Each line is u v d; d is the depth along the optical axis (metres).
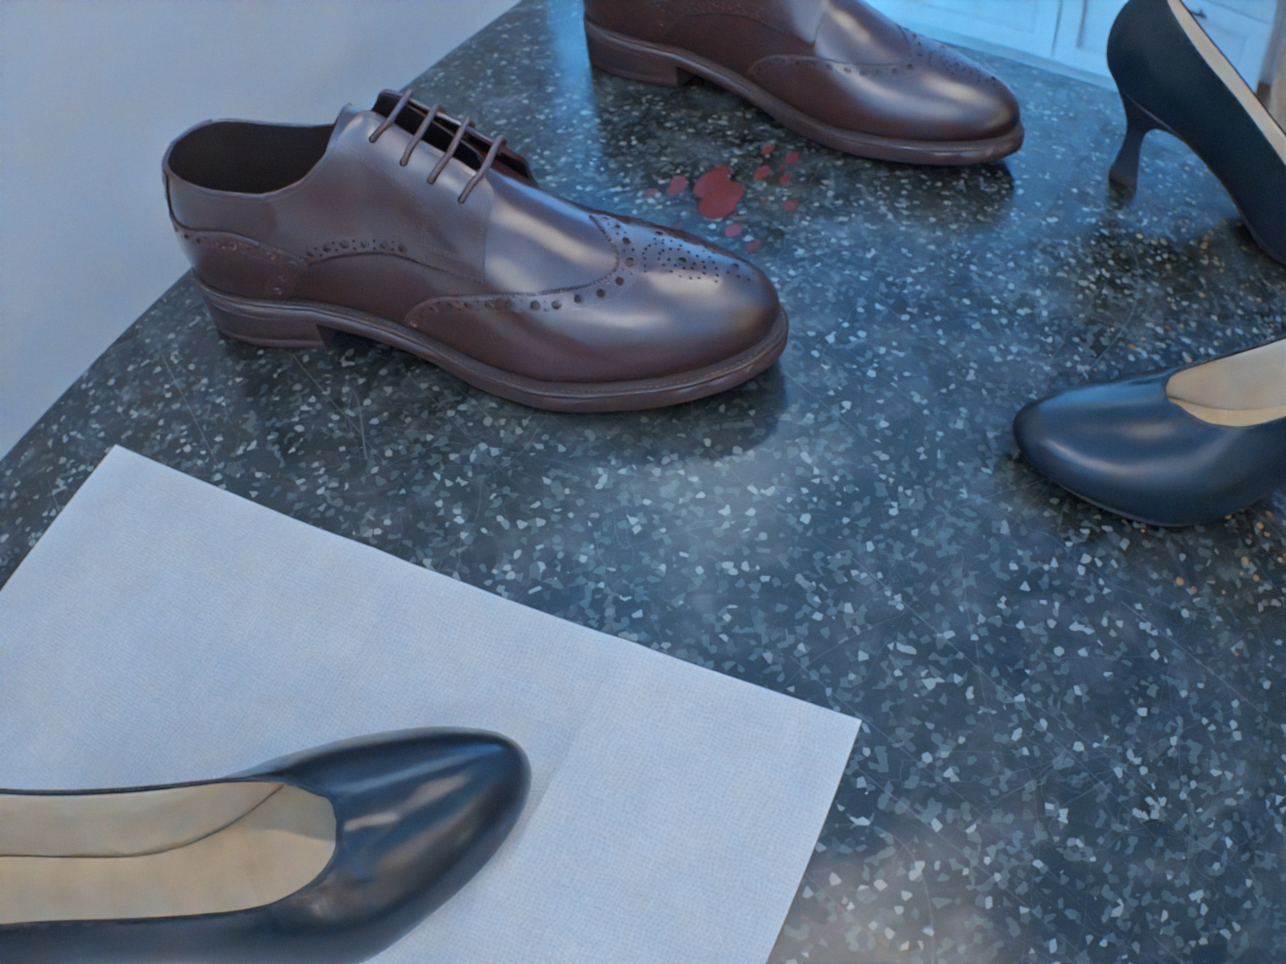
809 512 0.407
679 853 0.321
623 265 0.418
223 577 0.403
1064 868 0.304
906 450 0.424
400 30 0.795
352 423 0.454
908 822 0.322
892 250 0.508
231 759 0.349
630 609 0.384
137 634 0.387
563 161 0.576
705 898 0.311
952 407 0.437
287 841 0.320
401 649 0.376
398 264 0.431
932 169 0.554
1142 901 0.292
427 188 0.404
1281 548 0.375
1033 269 0.494
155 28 0.575
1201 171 0.553
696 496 0.416
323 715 0.361
